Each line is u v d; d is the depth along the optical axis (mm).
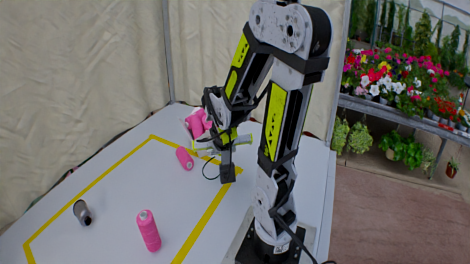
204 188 626
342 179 2043
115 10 703
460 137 1559
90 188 584
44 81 493
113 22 713
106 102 784
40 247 370
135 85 897
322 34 223
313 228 496
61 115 578
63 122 591
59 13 479
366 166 2144
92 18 624
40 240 386
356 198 1819
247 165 721
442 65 3713
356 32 7183
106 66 745
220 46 927
